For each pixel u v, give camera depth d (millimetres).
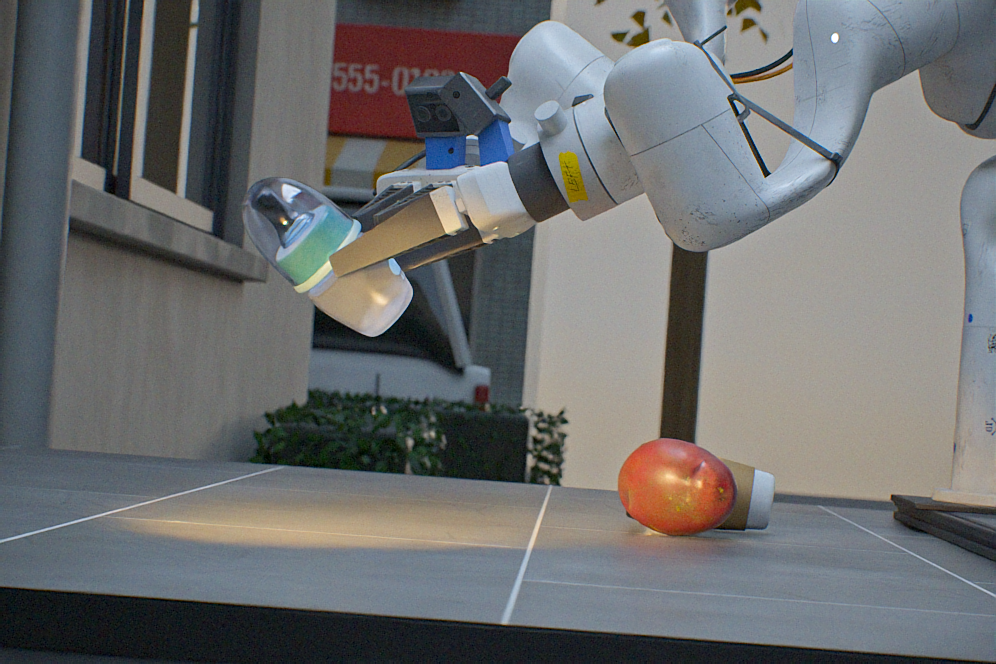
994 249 2350
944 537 2187
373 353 11085
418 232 1845
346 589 1269
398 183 2055
